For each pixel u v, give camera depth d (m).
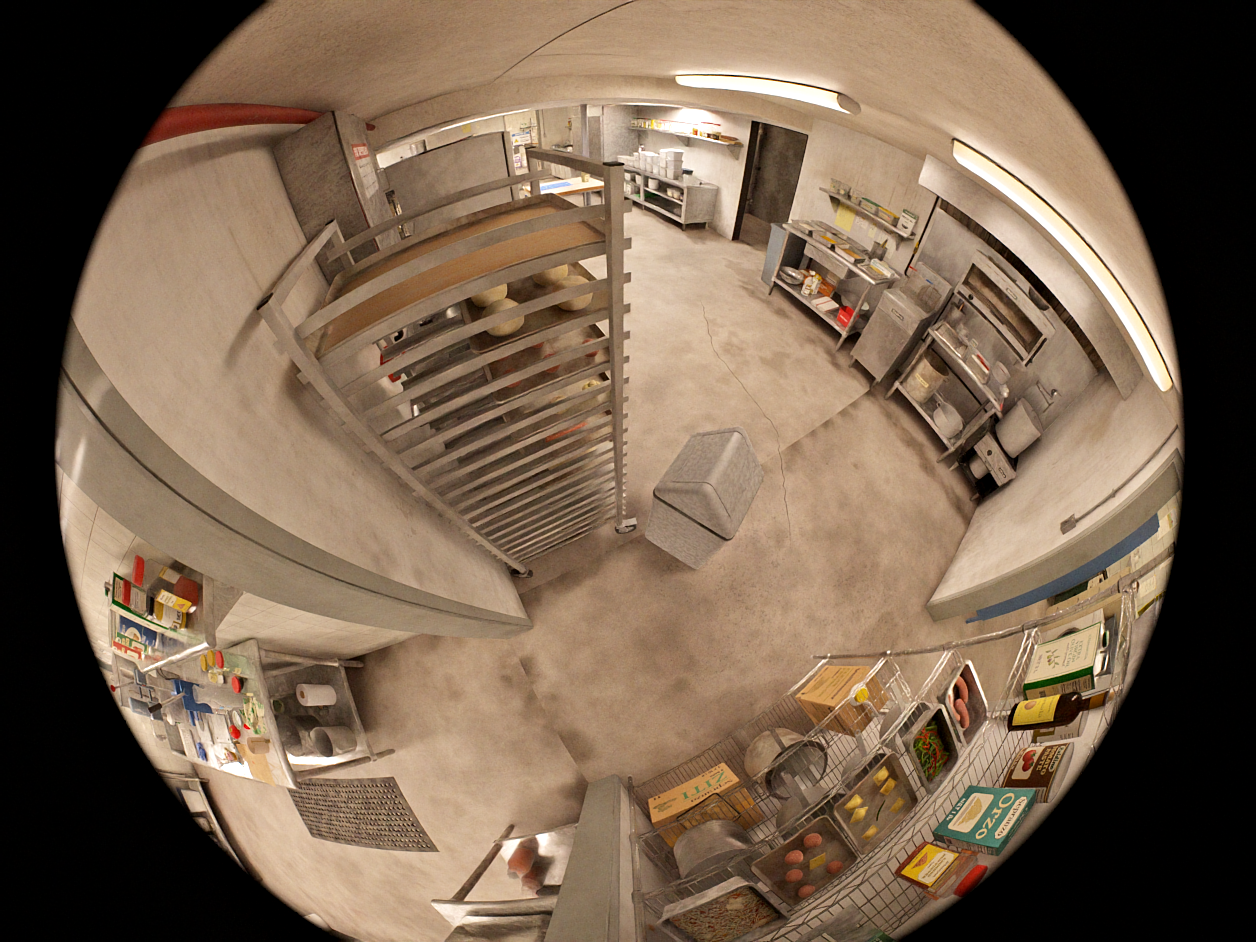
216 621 0.282
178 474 0.116
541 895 0.455
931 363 2.033
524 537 1.309
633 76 1.310
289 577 0.295
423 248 0.627
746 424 2.273
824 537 1.795
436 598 0.719
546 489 1.096
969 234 1.267
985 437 1.543
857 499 1.924
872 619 1.468
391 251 0.637
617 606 1.632
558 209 0.702
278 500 0.310
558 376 0.780
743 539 1.820
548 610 1.614
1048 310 0.804
